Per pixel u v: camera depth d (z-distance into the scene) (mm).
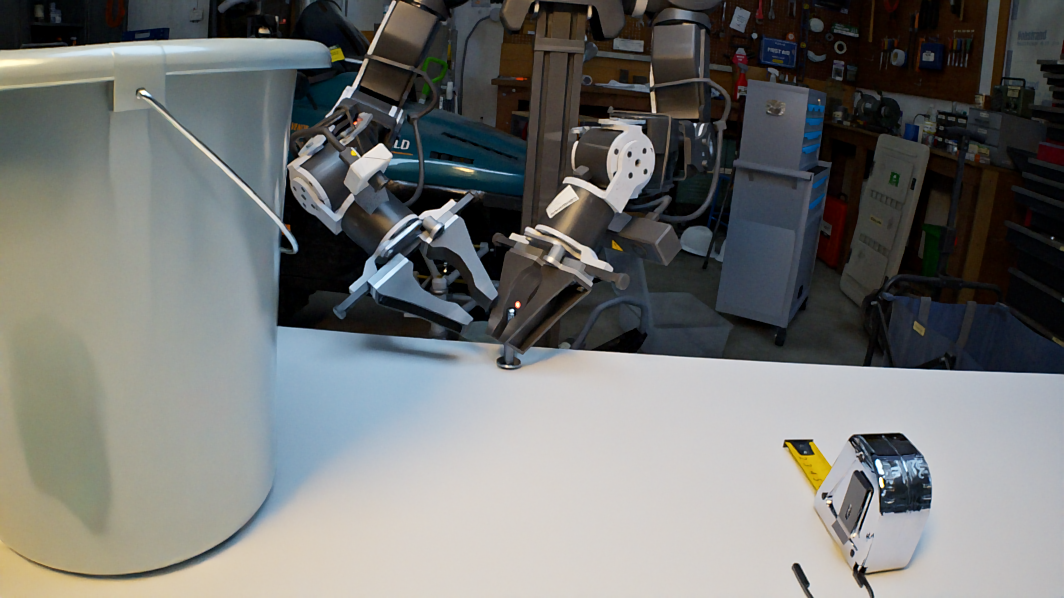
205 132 261
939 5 3534
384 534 381
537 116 832
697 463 480
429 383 572
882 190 3313
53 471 261
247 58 248
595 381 600
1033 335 1588
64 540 278
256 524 372
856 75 4863
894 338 1741
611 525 407
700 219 5236
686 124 719
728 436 520
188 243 272
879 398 596
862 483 359
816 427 539
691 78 780
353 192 570
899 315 1719
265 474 376
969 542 382
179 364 286
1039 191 2104
